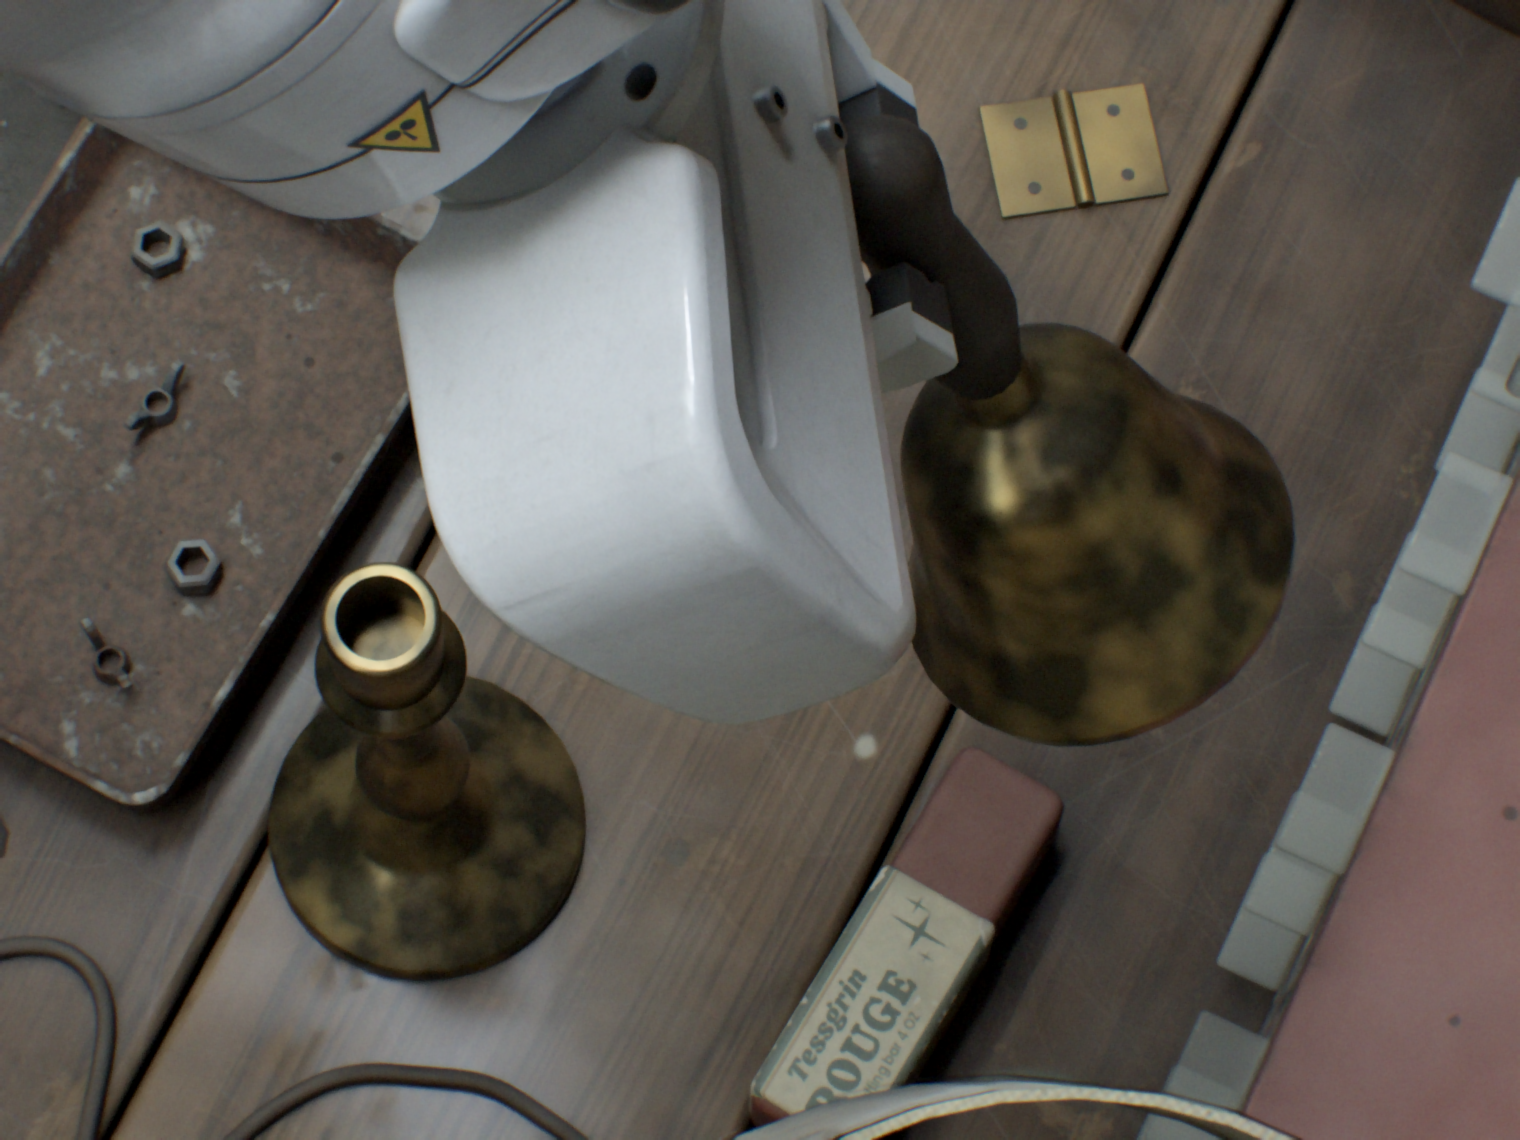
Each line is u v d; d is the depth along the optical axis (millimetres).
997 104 1177
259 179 552
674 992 1078
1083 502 717
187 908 1085
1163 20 1190
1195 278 1159
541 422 572
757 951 1082
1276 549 750
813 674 601
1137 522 725
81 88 527
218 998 1075
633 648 589
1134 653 738
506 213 586
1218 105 1180
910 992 1045
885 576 606
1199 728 1107
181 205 1160
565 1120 1064
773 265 608
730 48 619
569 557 572
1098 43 1187
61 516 1123
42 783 1097
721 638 587
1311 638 1118
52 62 520
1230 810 1099
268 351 1143
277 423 1135
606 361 568
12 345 1142
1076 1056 1072
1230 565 742
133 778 1094
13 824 1093
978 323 692
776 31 634
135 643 1110
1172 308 1155
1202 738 1106
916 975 1047
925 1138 1064
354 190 554
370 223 1134
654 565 570
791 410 598
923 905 1054
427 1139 1062
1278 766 1104
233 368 1141
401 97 535
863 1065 1038
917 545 749
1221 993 1079
